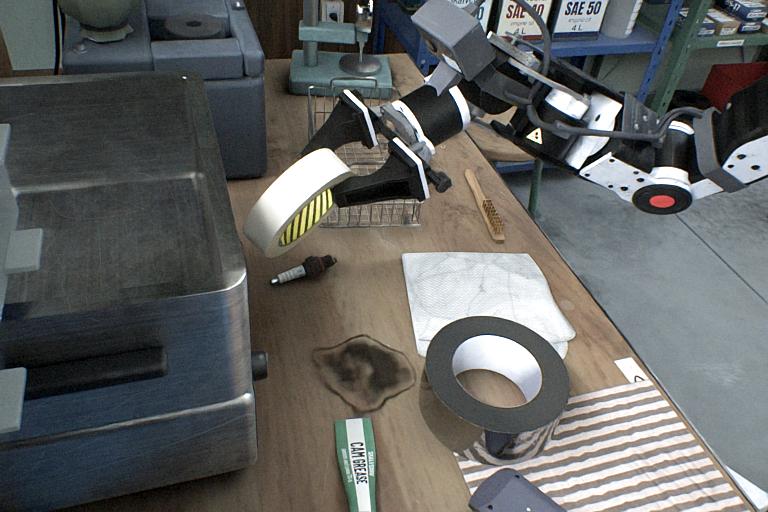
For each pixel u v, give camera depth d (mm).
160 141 625
